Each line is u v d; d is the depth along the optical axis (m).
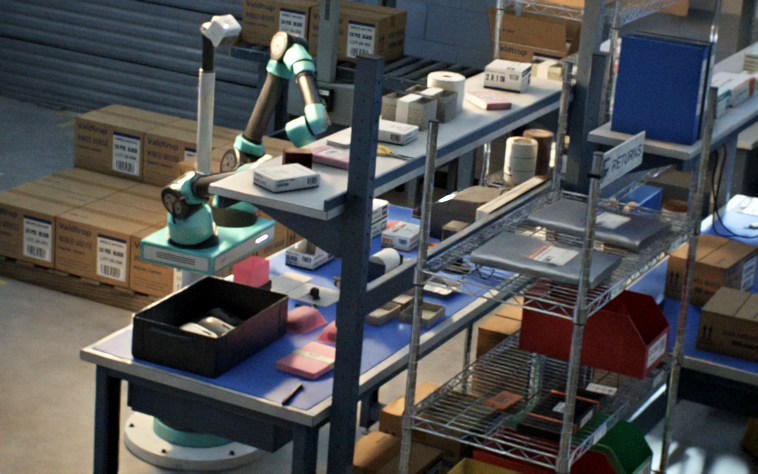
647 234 4.888
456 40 9.768
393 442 6.063
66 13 10.880
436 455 5.990
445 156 5.196
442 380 7.397
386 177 4.870
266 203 4.678
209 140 6.327
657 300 5.777
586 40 5.972
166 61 10.615
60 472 6.345
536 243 4.743
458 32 9.751
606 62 5.459
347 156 5.010
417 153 5.190
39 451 6.493
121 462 6.456
